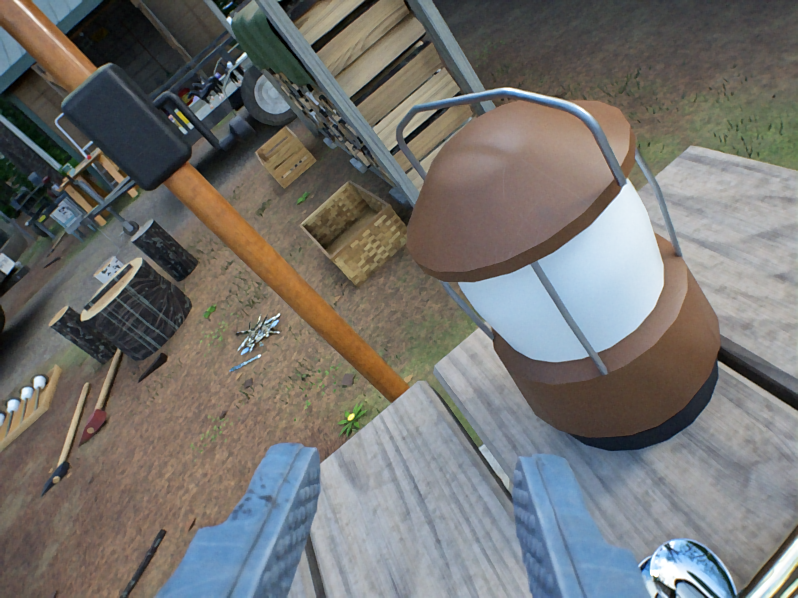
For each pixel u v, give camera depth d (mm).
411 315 1880
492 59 3026
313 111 3156
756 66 1684
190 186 624
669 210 429
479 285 266
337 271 2417
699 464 293
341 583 376
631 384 275
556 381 286
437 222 254
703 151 450
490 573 320
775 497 262
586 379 276
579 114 204
